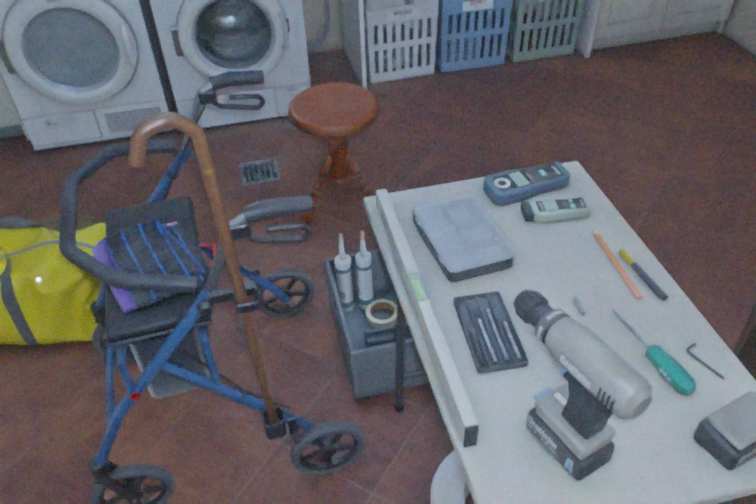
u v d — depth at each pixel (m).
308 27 3.618
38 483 1.878
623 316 1.222
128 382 1.479
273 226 1.330
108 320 1.481
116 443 1.962
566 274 1.304
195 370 1.623
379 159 2.963
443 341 1.126
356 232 2.612
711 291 2.335
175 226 1.676
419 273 1.317
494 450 1.033
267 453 1.924
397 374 1.881
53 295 2.054
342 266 2.122
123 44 2.802
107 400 1.653
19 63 2.755
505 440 1.045
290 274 2.176
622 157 2.923
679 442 1.035
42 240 2.117
